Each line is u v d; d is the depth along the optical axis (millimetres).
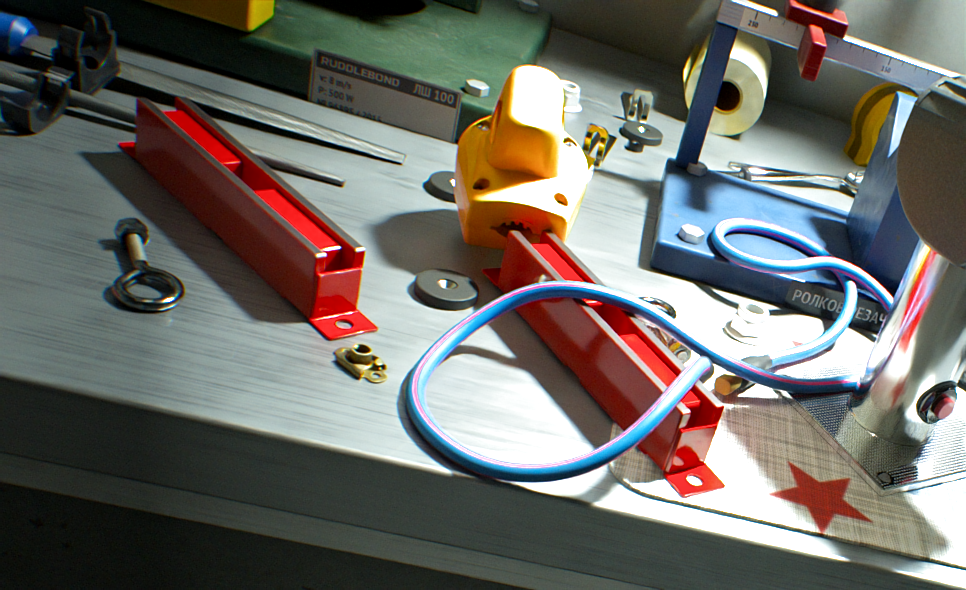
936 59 1023
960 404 641
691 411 487
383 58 699
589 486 467
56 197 507
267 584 520
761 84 865
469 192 555
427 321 527
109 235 497
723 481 499
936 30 1009
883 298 669
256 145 612
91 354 429
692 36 996
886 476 543
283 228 487
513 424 484
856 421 573
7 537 495
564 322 527
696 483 491
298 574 518
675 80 966
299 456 434
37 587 512
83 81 572
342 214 582
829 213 772
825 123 1014
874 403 564
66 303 449
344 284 496
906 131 519
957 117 504
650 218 711
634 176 758
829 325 672
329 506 448
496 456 462
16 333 424
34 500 484
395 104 685
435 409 474
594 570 477
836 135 995
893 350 549
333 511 450
